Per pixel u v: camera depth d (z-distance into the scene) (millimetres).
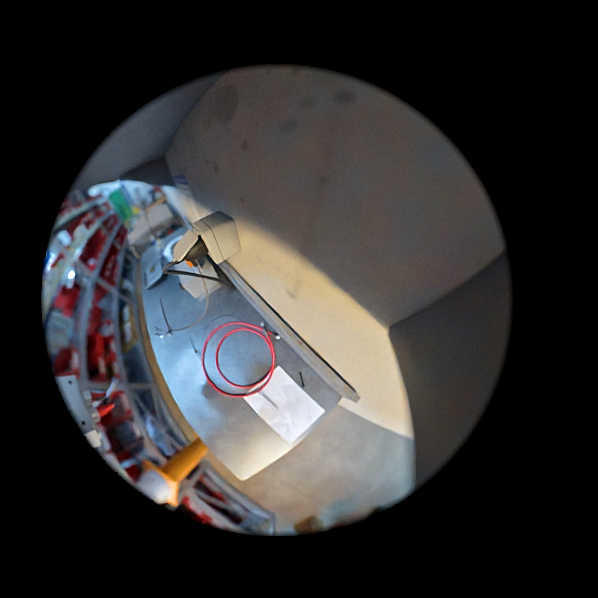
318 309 159
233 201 145
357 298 98
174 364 283
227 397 258
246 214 145
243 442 200
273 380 286
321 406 252
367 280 81
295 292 179
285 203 92
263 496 382
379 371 123
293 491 422
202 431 202
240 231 189
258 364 304
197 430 201
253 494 391
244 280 371
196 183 192
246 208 136
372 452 576
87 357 311
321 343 218
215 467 531
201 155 111
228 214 181
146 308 362
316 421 232
